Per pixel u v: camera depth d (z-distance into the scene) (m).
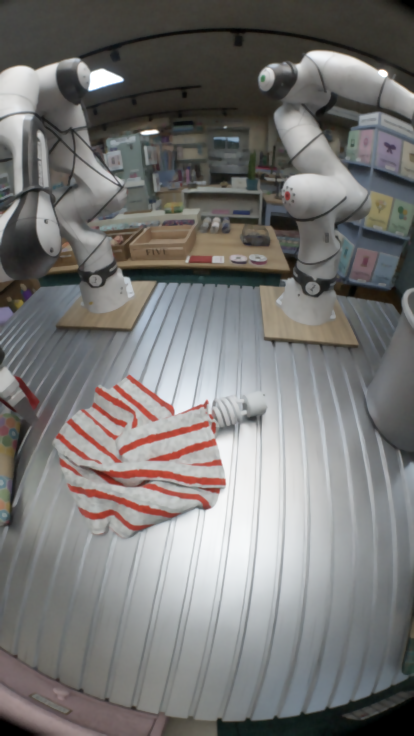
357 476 0.350
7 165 2.330
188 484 0.347
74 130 0.349
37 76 0.165
